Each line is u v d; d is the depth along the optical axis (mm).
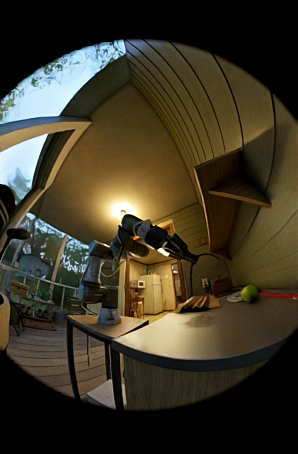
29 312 690
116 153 1003
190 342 104
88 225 2139
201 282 1020
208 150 385
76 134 641
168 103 333
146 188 1440
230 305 233
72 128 484
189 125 368
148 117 672
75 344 598
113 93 423
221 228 531
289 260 80
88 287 361
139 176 1278
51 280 1591
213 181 284
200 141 397
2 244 402
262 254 231
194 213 1584
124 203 1668
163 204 1701
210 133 265
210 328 134
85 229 2267
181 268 1276
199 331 139
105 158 1041
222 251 817
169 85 170
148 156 1051
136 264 4209
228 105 84
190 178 1276
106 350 322
